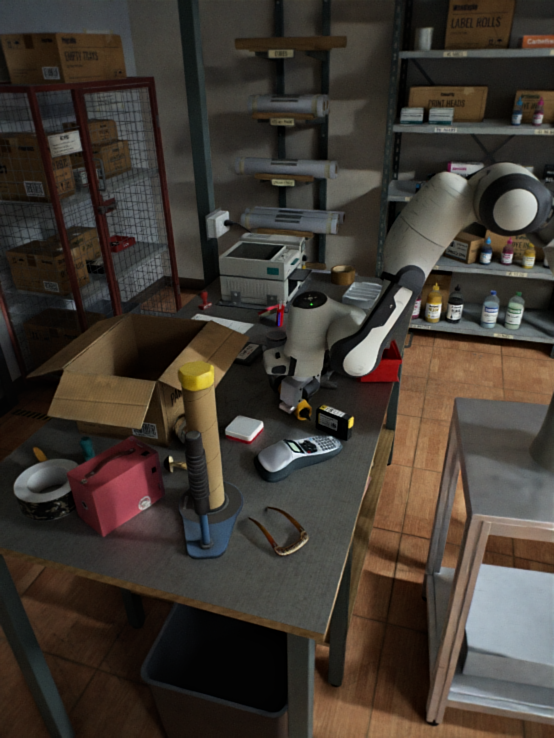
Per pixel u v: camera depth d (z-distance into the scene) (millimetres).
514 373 3101
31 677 1273
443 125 2840
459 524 2117
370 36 3113
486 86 2885
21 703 1555
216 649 1578
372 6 3041
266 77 3383
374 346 1058
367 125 3347
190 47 1733
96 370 1280
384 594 1849
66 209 3148
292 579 892
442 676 1365
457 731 1472
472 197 971
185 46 1736
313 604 851
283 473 1092
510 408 1401
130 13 3435
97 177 2790
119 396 1111
